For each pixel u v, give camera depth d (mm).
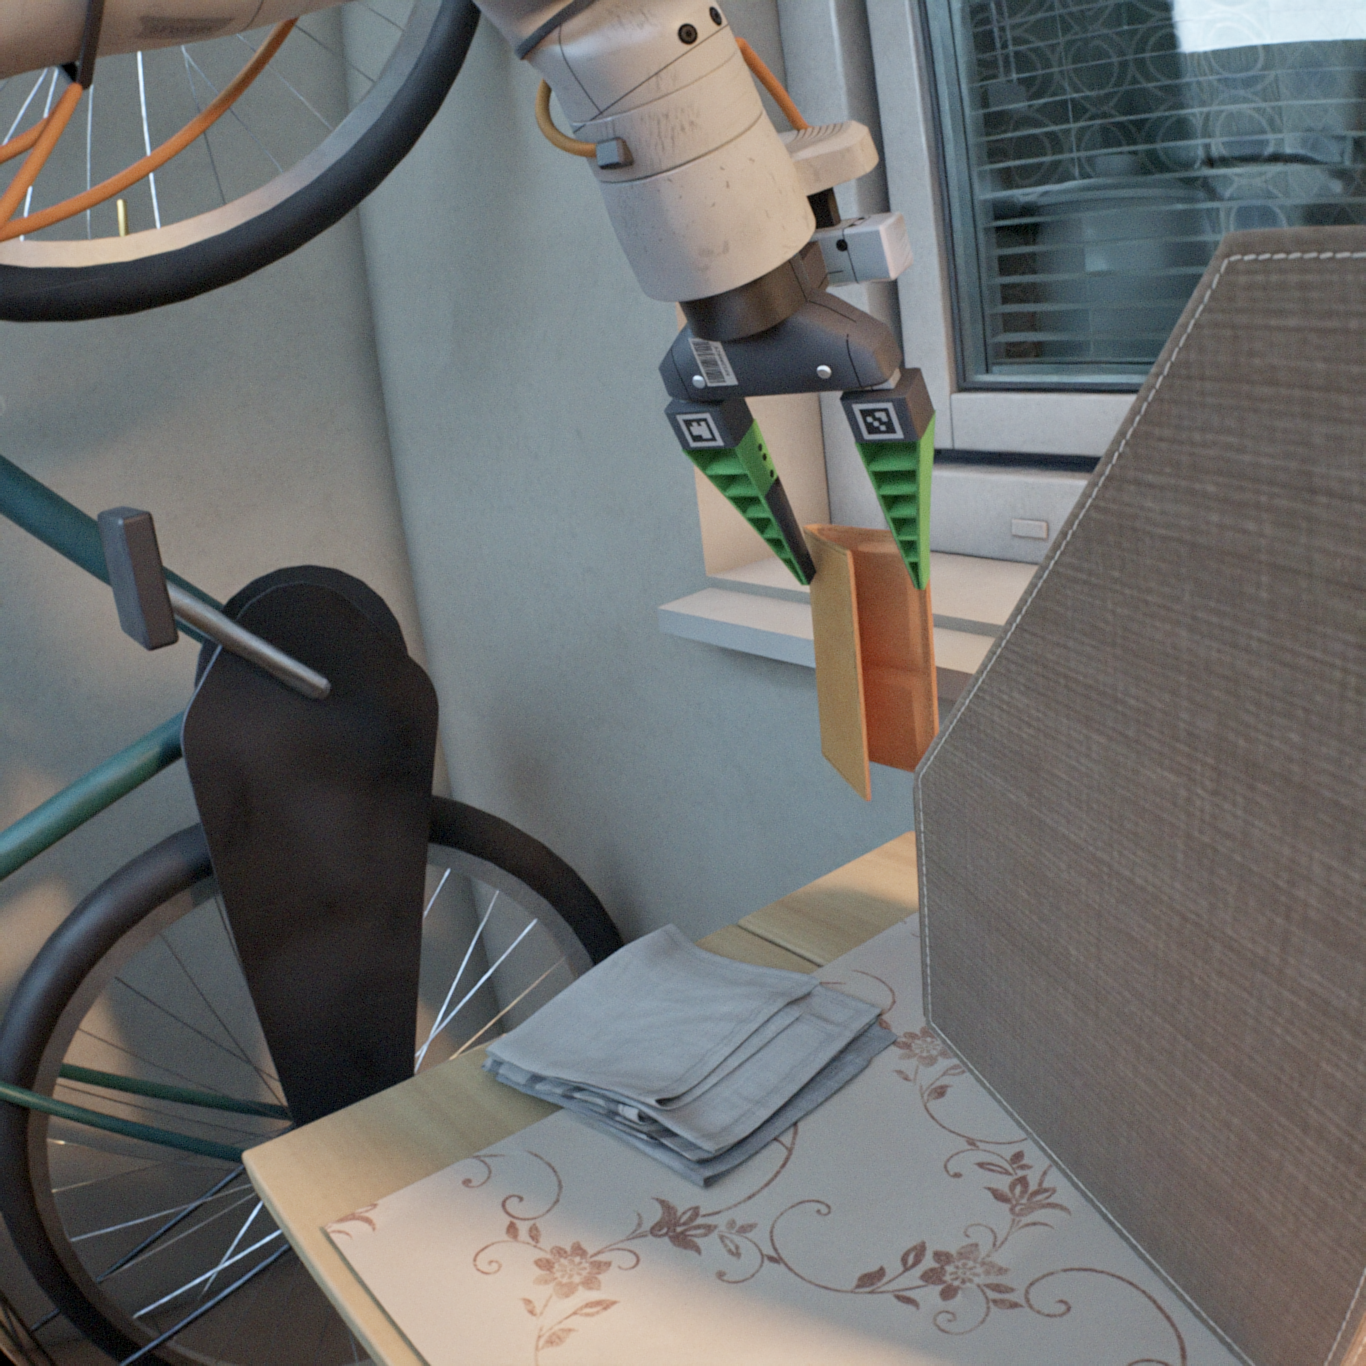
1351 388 201
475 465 1107
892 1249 356
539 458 1009
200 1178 1218
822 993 504
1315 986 240
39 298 673
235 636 741
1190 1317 302
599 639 1011
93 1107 1123
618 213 418
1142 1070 318
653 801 1014
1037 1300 323
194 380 1099
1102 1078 342
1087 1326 308
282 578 796
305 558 1213
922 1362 306
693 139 387
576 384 933
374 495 1253
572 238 884
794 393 478
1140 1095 321
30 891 1059
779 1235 369
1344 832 226
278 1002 822
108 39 247
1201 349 242
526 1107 457
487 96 925
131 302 720
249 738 781
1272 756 246
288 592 784
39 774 1054
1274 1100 259
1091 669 313
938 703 716
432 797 953
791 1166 403
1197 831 278
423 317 1116
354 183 806
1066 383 762
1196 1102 293
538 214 912
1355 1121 229
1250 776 254
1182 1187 303
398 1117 455
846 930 570
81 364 1018
